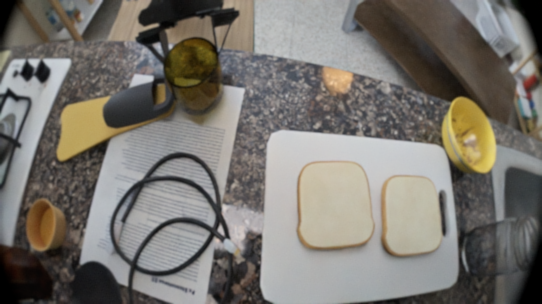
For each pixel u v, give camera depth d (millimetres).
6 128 325
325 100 389
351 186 319
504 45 1756
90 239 297
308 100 387
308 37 1610
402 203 313
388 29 1479
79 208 311
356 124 377
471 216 332
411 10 1170
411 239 296
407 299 290
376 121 381
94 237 299
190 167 342
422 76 1362
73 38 1271
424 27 1130
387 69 1561
